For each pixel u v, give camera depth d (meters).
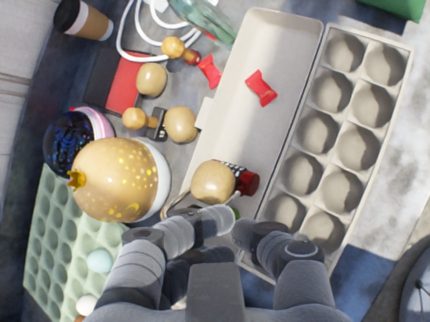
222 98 0.426
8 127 0.553
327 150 0.374
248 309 0.100
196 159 0.435
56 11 0.496
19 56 0.511
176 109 0.437
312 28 0.375
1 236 0.606
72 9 0.471
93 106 0.581
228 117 0.443
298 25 0.384
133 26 0.542
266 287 0.412
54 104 0.605
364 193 0.324
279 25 0.406
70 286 0.569
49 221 0.596
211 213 0.220
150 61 0.501
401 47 0.304
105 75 0.565
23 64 0.525
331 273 0.372
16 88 0.534
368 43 0.325
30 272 0.640
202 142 0.431
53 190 0.617
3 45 0.474
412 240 1.049
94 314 0.104
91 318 0.102
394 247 0.337
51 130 0.477
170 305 0.179
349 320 0.104
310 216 0.360
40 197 0.617
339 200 0.370
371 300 0.345
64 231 0.574
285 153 0.371
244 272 0.428
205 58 0.462
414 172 0.329
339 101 0.374
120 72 0.531
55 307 0.616
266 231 0.214
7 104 0.532
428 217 1.024
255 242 0.216
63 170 0.483
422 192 0.324
